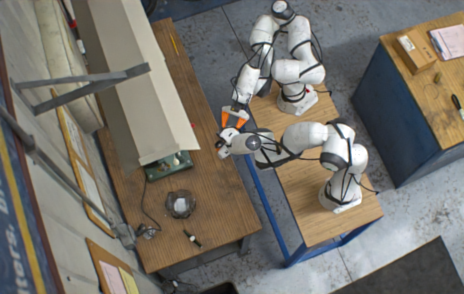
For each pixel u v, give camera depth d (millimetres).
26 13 1766
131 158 1392
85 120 2232
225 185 2585
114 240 2015
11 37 1358
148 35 1548
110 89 1455
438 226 3426
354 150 1938
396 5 4075
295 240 3392
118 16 1474
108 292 1399
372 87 3292
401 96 2946
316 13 4020
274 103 2703
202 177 2598
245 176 3542
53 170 1295
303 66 2343
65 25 2106
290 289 3278
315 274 3313
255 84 2358
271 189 3513
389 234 3407
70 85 1923
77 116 2168
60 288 971
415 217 3449
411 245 3380
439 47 2895
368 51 3905
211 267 3325
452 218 3445
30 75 1484
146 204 2546
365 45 3924
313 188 2546
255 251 3365
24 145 1122
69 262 1147
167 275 2952
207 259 3126
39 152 1168
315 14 4016
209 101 3734
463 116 2723
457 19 2989
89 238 1513
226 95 3752
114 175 2596
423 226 3426
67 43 1951
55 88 1894
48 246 1011
